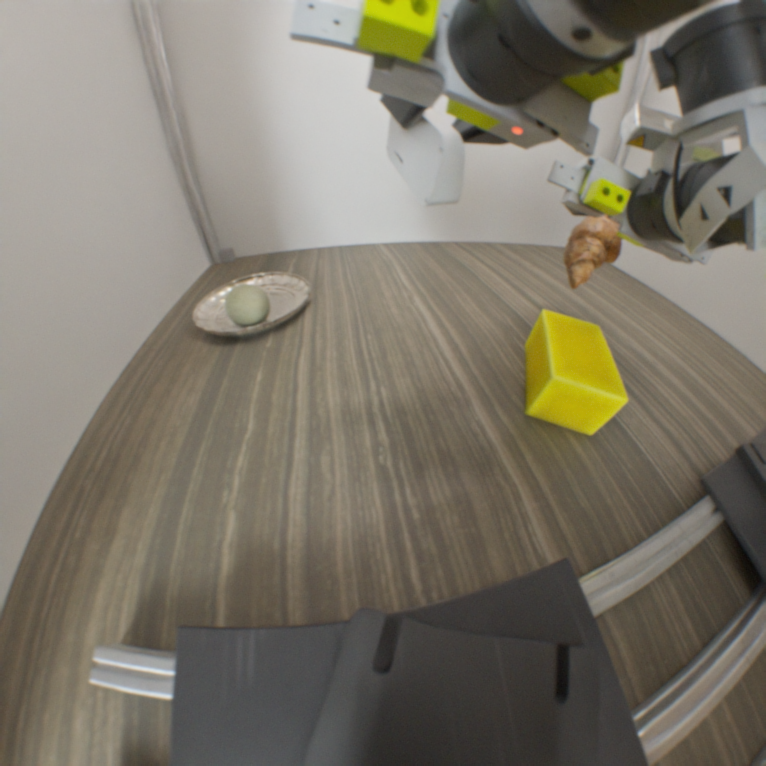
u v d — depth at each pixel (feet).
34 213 0.455
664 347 0.981
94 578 0.367
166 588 0.387
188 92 0.975
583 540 0.455
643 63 0.933
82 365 0.673
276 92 1.097
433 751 0.179
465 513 0.526
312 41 0.266
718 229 0.291
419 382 0.821
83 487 0.515
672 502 0.478
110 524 0.460
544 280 1.466
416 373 0.851
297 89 1.107
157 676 0.245
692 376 0.828
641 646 0.281
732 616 0.251
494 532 0.491
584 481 0.556
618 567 0.356
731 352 0.973
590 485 0.547
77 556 0.390
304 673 0.269
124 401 0.751
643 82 1.004
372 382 0.822
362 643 0.284
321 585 0.425
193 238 1.467
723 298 1.041
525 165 1.578
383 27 0.200
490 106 0.298
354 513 0.531
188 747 0.168
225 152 1.273
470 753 0.173
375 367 0.874
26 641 0.227
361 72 1.090
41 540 0.390
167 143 1.085
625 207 0.535
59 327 0.584
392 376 0.842
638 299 1.370
